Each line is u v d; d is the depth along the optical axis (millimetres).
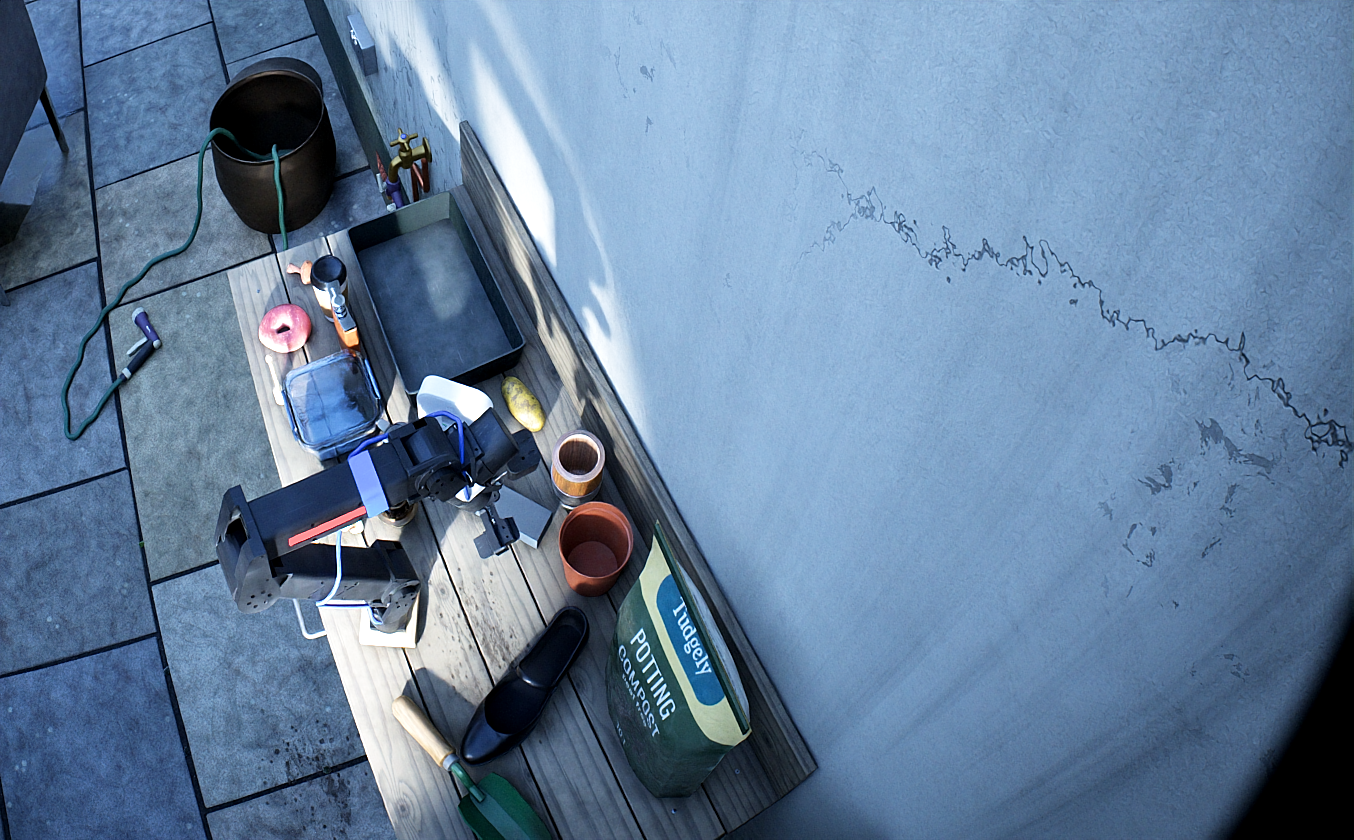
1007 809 557
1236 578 337
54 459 2325
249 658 1950
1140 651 416
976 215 552
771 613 971
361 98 2925
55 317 2680
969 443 591
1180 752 367
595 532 1279
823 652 860
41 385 2500
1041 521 517
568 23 1181
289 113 3120
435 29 1837
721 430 1013
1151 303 406
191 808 1668
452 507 1350
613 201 1177
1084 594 473
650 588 947
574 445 1333
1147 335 411
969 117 543
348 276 1678
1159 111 385
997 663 573
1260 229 323
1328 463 274
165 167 3137
